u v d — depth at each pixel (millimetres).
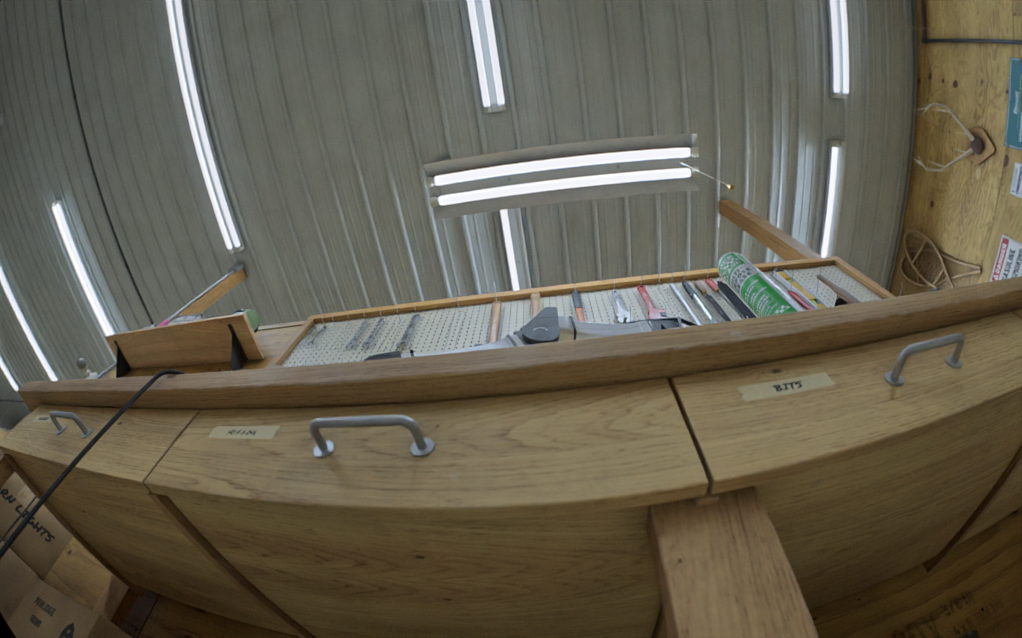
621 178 1736
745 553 237
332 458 342
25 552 457
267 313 3290
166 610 595
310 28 2245
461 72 2427
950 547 411
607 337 409
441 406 394
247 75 2365
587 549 325
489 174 1742
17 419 4702
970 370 285
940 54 1835
